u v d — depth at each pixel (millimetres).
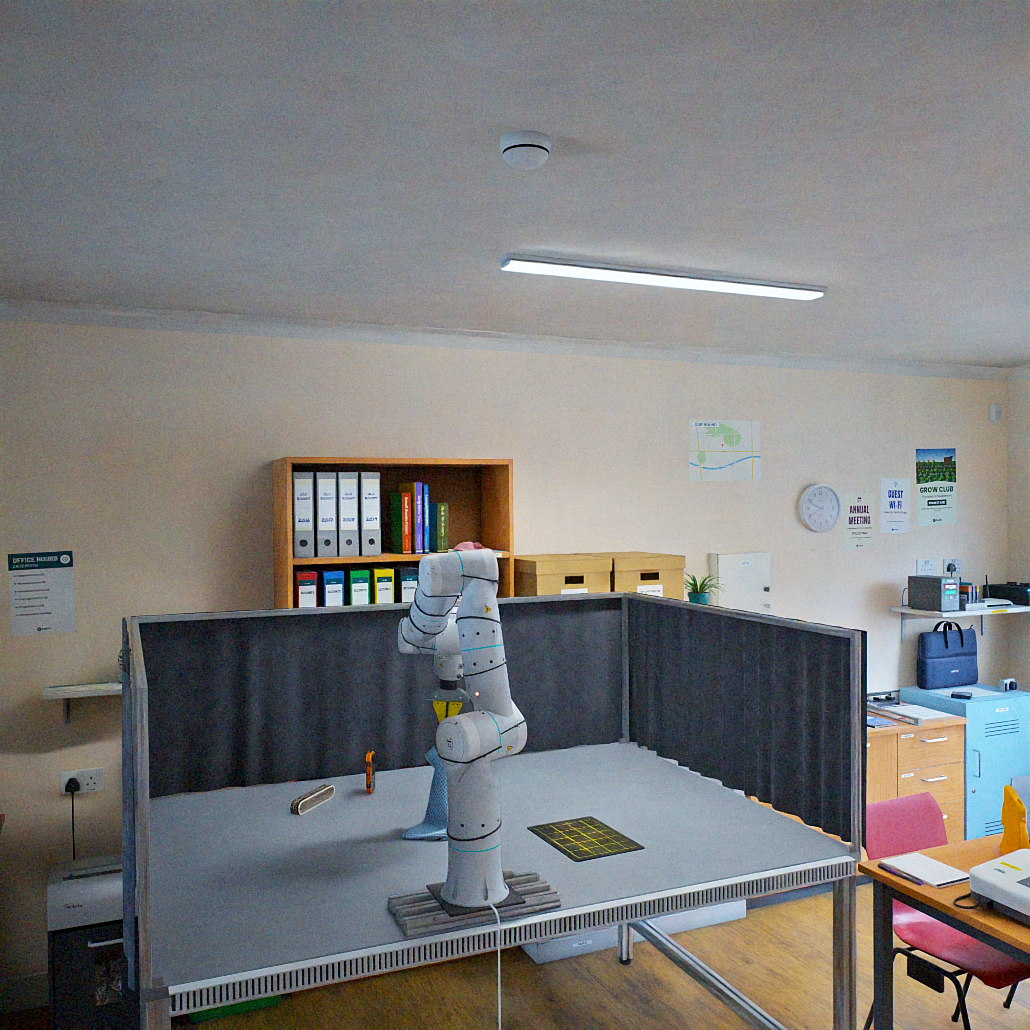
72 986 3133
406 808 2972
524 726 2271
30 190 2209
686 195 2288
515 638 3599
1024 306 3649
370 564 3916
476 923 2155
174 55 1553
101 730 3537
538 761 3498
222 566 3706
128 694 1883
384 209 2376
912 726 4502
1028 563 5331
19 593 3423
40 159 2013
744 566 4607
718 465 4641
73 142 1920
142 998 1873
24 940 3441
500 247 2739
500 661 2266
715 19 1452
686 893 2324
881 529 5067
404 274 3052
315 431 3847
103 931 3169
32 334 3432
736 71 1629
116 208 2349
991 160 2069
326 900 2288
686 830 2751
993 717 4782
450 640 2613
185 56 1557
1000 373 5389
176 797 3105
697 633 3328
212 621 3173
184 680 3149
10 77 1627
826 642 2715
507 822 2834
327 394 3865
